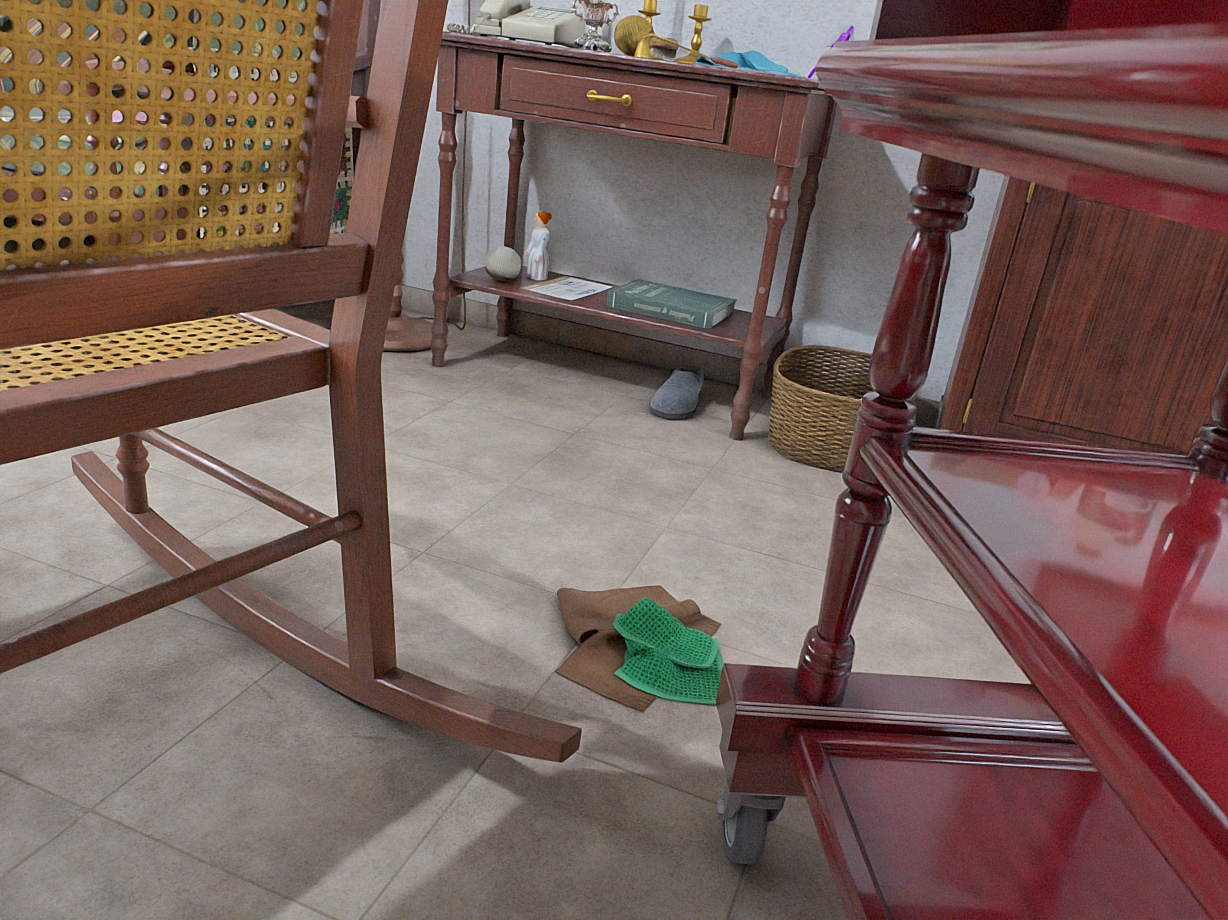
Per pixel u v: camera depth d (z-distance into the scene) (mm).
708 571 1508
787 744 833
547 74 1941
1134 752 405
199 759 1000
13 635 1153
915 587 1542
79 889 840
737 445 2039
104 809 925
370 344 943
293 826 932
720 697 878
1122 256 1665
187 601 1261
